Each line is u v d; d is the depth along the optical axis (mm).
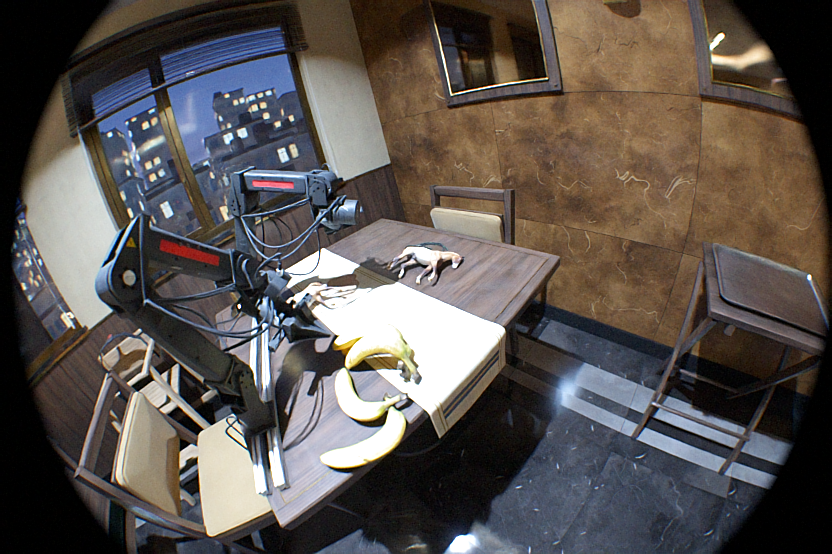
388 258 957
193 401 1219
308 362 592
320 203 617
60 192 515
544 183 1148
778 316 284
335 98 1459
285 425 446
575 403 1026
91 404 703
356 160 1691
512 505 741
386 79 1466
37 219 427
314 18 1167
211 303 1248
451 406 485
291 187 607
